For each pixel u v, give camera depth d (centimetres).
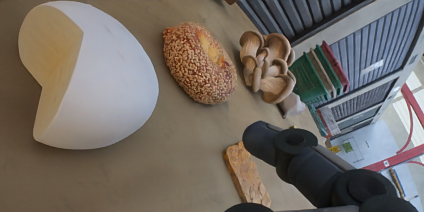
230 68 21.9
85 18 7.4
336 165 6.0
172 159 13.9
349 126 717.2
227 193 17.2
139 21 18.0
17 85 8.0
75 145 7.6
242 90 33.2
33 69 8.5
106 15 8.7
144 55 9.6
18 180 6.7
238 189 18.7
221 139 20.5
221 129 21.5
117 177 10.2
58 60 7.9
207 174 16.2
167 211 11.7
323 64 84.0
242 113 28.5
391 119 1186.5
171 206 12.1
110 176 9.9
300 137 7.5
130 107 8.0
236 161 19.8
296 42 157.3
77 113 6.6
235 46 42.7
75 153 9.0
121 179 10.3
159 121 14.5
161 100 15.7
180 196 13.0
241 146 22.4
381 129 852.7
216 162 18.0
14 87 7.9
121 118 7.9
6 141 6.9
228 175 18.6
